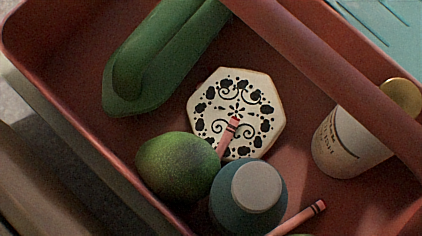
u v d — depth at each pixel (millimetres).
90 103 481
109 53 493
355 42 408
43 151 597
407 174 464
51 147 598
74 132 479
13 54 415
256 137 454
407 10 504
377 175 464
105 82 449
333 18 407
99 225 526
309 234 419
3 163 345
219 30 468
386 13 503
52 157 595
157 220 459
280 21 246
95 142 379
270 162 467
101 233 483
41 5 426
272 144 459
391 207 456
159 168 398
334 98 245
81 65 491
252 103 457
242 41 496
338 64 241
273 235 443
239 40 496
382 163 466
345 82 239
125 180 468
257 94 459
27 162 460
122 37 497
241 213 341
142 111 445
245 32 498
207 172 395
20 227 280
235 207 341
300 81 486
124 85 422
